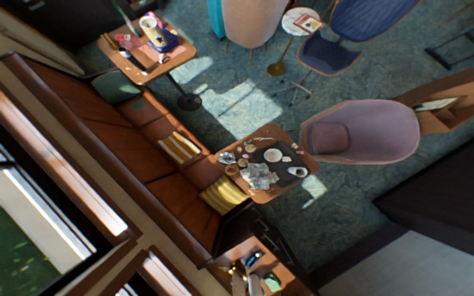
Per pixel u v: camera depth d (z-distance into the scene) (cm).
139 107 98.8
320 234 135.1
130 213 52.9
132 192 58.5
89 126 62.2
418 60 148.2
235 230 73.0
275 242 84.8
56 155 47.9
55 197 43.8
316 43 88.5
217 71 147.4
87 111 69.4
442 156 140.6
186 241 57.1
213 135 142.3
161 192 64.3
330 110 82.8
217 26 131.6
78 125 60.6
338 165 140.0
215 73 147.2
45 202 42.0
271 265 59.4
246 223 73.5
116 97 90.7
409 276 97.1
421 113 74.7
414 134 67.0
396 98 126.7
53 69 76.2
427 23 151.3
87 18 129.9
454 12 152.2
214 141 141.8
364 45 149.5
